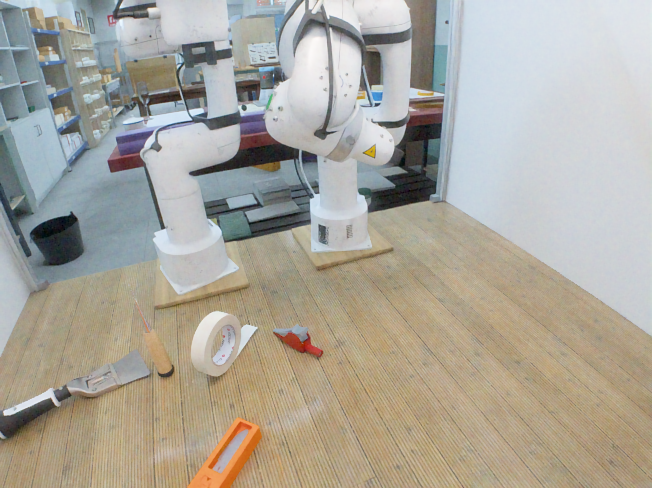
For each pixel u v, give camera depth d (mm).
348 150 433
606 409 414
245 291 673
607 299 586
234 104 602
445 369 498
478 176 846
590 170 570
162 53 511
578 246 626
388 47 539
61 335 571
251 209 2210
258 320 603
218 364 491
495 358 509
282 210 2130
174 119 1895
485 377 481
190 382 491
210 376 501
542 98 625
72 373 499
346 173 704
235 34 5738
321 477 374
